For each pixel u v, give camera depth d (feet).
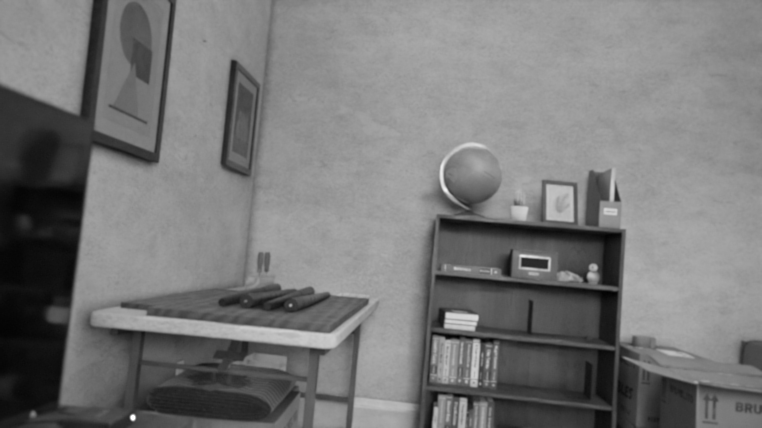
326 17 11.229
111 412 4.326
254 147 10.942
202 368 6.229
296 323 5.727
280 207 11.035
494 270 9.669
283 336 5.646
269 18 11.244
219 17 8.802
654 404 8.841
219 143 9.187
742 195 10.364
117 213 6.407
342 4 11.222
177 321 5.748
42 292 3.565
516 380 10.313
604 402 9.555
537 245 10.451
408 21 11.090
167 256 7.698
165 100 7.092
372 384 10.654
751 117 10.447
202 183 8.646
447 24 11.023
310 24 11.246
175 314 5.834
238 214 10.349
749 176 10.377
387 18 11.128
